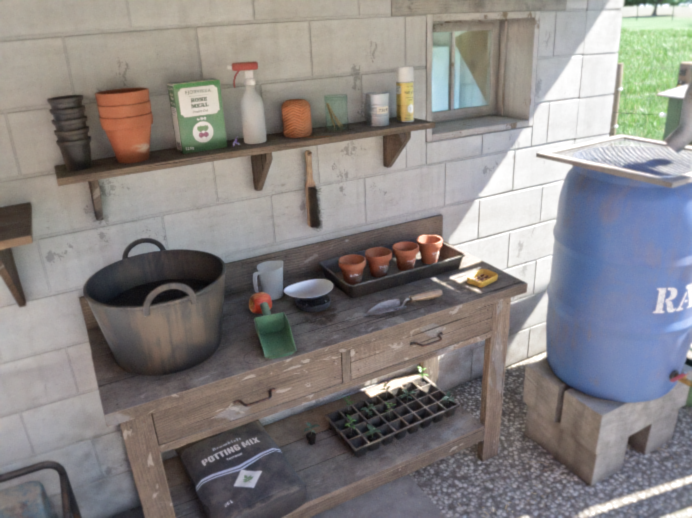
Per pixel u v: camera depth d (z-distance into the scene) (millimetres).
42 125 1694
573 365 2223
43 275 1834
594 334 2103
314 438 2304
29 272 1811
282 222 2184
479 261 2333
